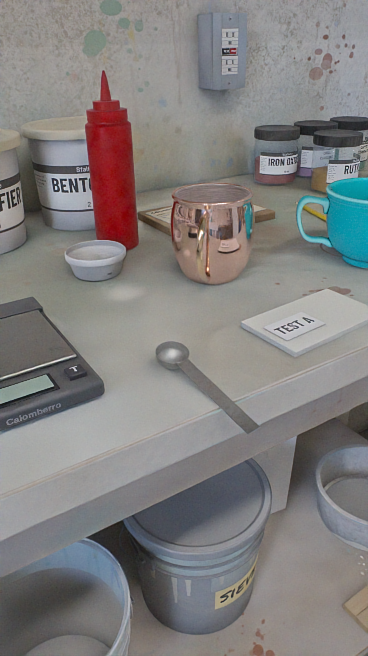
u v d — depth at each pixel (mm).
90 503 427
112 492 435
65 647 885
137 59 854
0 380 390
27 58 768
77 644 889
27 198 849
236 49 892
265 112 1028
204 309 530
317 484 1090
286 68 1013
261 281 587
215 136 990
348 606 930
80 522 429
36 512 334
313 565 1019
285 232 733
